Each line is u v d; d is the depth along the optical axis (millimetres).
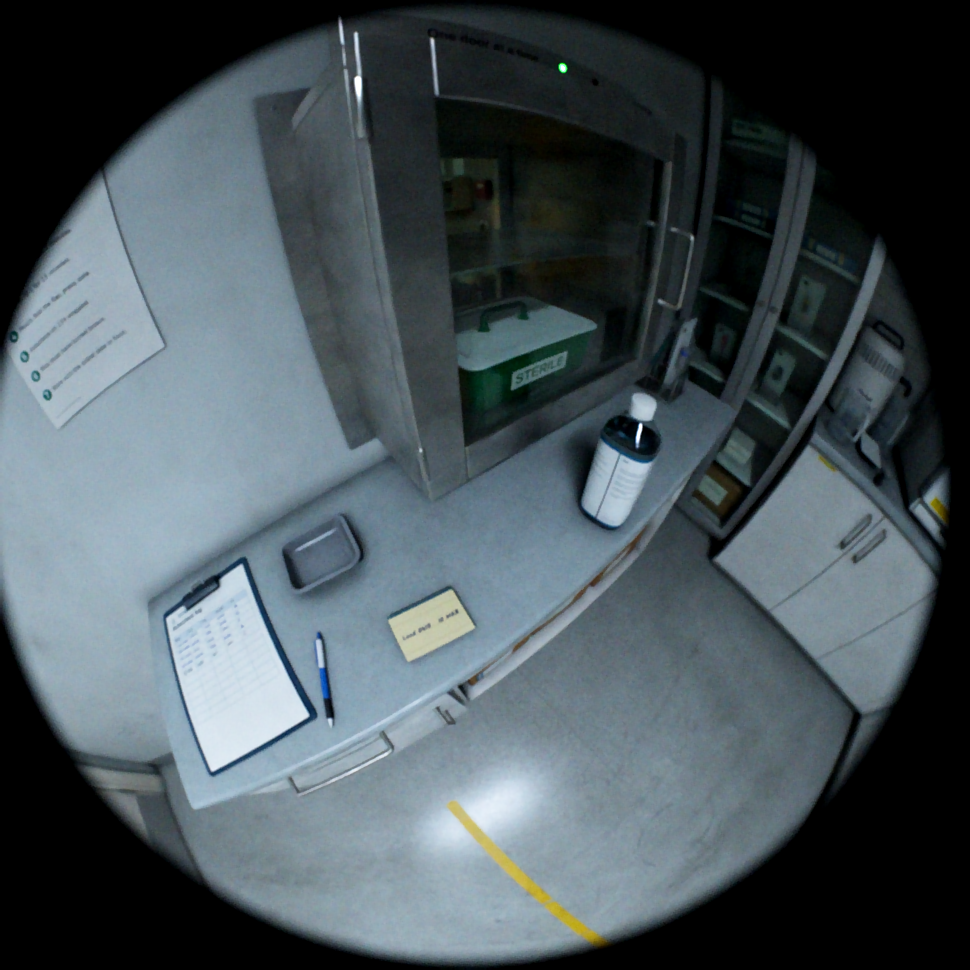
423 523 541
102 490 293
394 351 284
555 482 580
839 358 543
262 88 137
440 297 262
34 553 215
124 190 125
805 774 532
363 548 514
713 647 1075
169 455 357
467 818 766
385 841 693
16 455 158
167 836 437
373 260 227
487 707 1059
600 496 469
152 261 205
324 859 608
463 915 469
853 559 608
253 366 380
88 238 126
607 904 435
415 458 394
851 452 579
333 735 324
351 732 329
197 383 337
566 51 222
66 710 312
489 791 836
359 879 564
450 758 931
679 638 1137
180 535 432
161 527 398
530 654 1083
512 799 808
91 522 294
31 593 217
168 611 423
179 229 205
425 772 894
